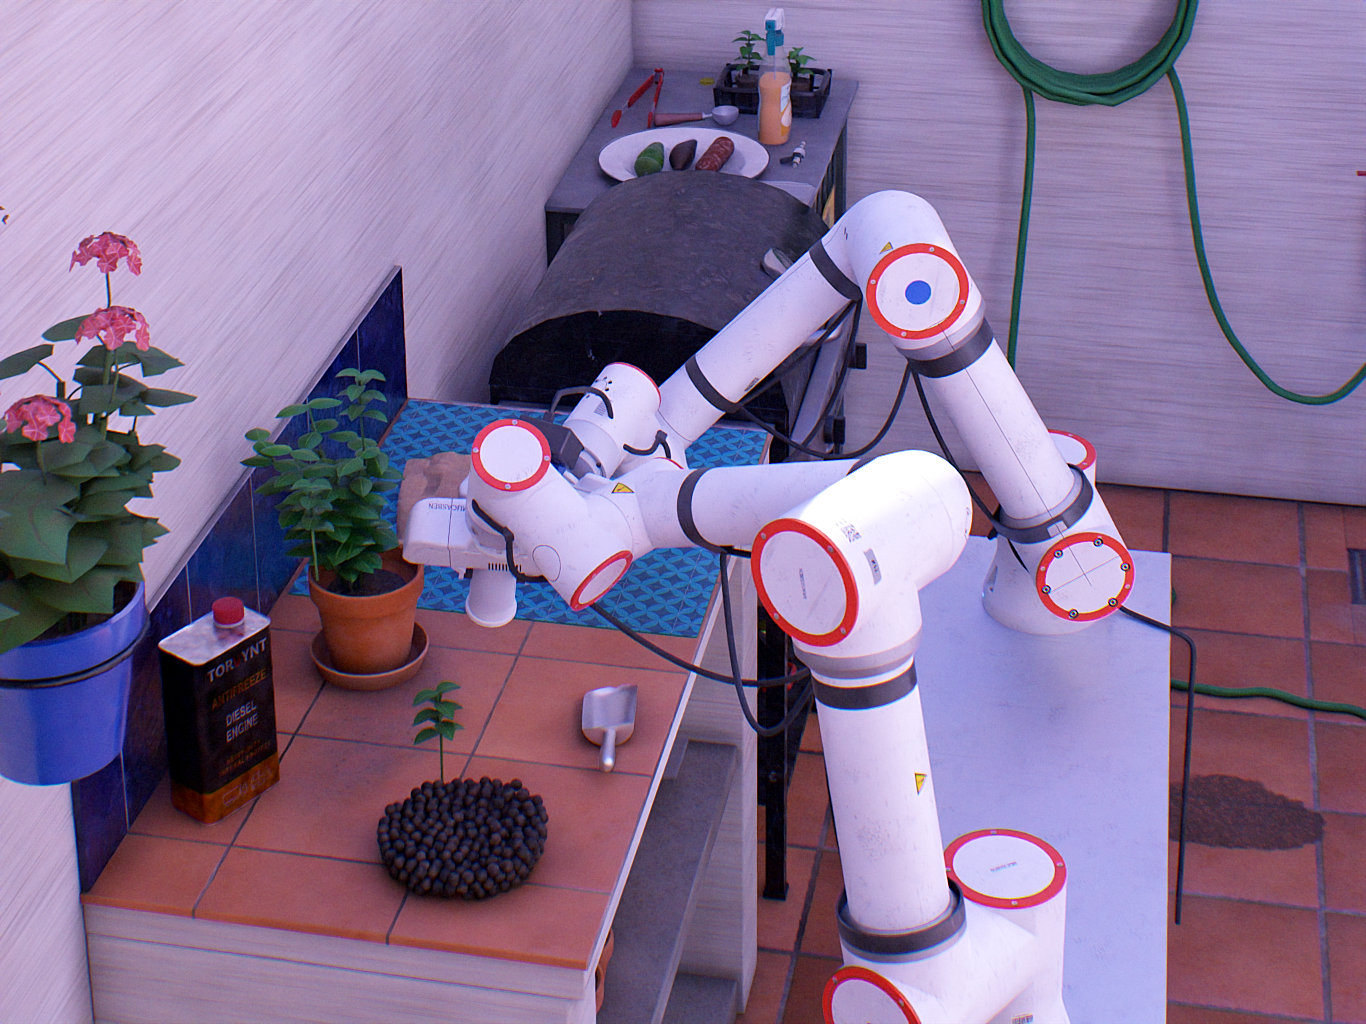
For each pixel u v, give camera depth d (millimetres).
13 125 2370
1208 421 5042
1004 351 5090
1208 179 4893
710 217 4005
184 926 2598
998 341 5086
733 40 5015
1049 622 3216
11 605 2106
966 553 3409
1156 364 5029
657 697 2922
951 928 2317
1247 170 4871
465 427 3543
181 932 2601
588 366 3726
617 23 4908
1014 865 2454
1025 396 3029
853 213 3062
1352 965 3771
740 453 3460
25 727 2167
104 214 2584
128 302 2656
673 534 2601
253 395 3038
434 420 3564
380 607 2905
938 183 5013
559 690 2938
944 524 2306
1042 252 5010
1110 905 2726
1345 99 4790
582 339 3715
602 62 4797
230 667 2687
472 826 2643
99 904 2607
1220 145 4868
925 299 2930
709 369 3128
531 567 2776
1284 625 4632
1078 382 5076
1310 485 5037
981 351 2977
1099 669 3146
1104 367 5055
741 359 3118
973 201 5009
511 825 2640
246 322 3002
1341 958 3786
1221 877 3966
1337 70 4776
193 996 2622
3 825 2427
